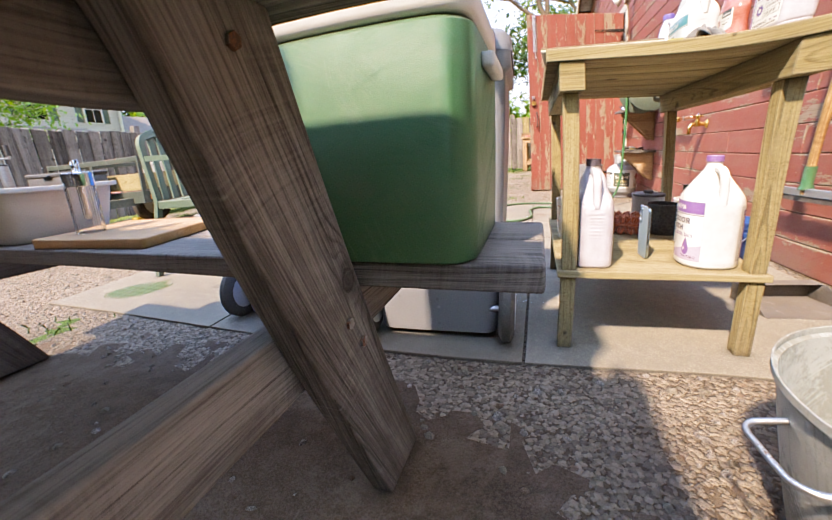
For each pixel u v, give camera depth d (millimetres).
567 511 569
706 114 2270
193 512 601
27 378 1052
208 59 252
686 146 2599
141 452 244
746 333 904
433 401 892
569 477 635
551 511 573
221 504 618
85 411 886
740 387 816
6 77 179
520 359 1027
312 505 614
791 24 701
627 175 3734
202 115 251
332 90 463
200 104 249
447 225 470
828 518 404
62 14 199
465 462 692
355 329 491
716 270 912
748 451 648
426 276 505
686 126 2588
